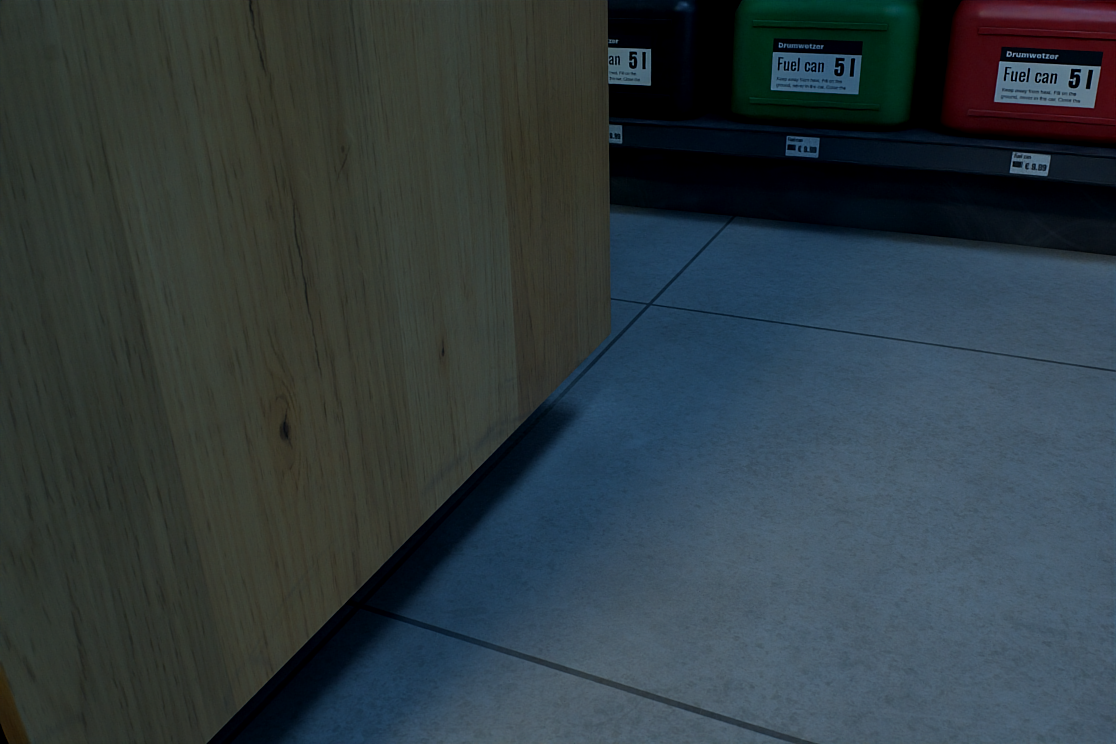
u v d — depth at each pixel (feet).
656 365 3.434
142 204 1.332
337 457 1.830
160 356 1.403
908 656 2.123
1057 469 2.755
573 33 2.461
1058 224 4.284
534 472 2.836
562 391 3.283
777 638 2.189
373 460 1.941
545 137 2.409
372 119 1.766
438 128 1.967
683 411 3.131
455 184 2.059
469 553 2.504
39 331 1.217
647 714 2.003
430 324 2.055
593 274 2.829
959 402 3.123
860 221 4.651
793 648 2.159
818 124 4.555
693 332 3.673
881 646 2.154
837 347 3.514
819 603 2.289
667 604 2.303
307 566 1.800
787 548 2.479
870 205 4.602
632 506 2.666
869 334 3.603
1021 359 3.378
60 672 1.323
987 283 4.002
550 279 2.565
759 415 3.092
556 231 2.552
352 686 2.102
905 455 2.852
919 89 4.611
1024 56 4.077
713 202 4.924
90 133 1.239
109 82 1.252
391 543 2.052
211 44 1.398
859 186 4.588
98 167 1.258
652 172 4.998
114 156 1.278
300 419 1.713
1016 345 3.478
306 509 1.770
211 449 1.526
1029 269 4.125
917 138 4.325
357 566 1.950
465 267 2.151
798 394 3.207
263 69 1.500
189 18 1.354
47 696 1.308
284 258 1.610
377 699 2.066
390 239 1.875
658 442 2.964
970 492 2.672
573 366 2.801
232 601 1.627
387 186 1.839
